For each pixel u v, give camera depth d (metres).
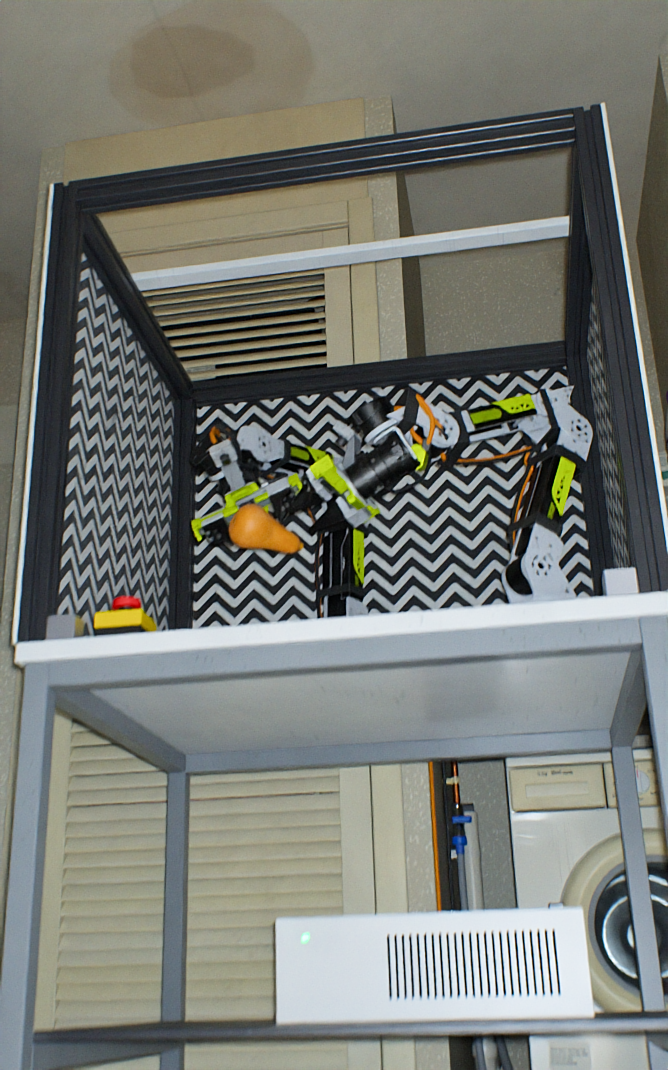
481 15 2.645
